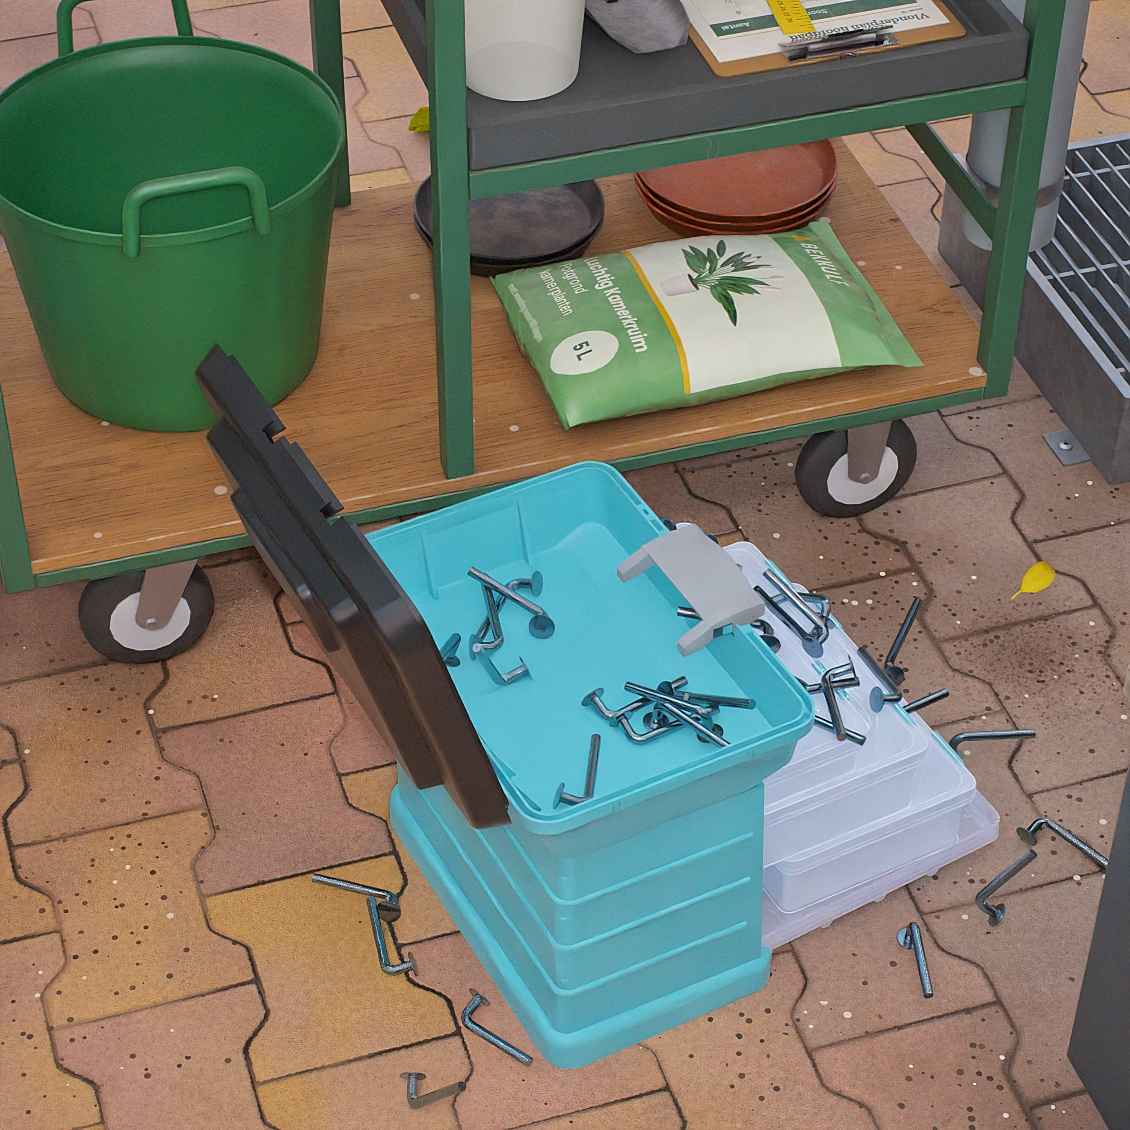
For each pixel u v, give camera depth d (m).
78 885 2.183
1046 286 2.636
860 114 2.168
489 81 2.147
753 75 2.123
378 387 2.384
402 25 2.217
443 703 1.698
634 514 2.089
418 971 2.118
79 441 2.324
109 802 2.253
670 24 2.210
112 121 2.407
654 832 1.925
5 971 2.115
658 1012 2.055
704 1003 2.078
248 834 2.227
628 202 2.608
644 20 2.227
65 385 2.347
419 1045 2.063
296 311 2.302
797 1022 2.082
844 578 2.473
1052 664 2.388
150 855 2.209
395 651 1.656
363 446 2.321
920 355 2.425
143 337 2.240
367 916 2.161
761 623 2.001
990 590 2.462
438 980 2.111
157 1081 2.035
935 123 3.062
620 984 2.023
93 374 2.293
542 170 2.106
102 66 2.376
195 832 2.228
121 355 2.260
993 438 2.630
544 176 2.110
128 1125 2.004
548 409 2.362
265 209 2.153
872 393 2.383
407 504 2.290
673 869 1.964
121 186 2.443
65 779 2.273
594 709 2.005
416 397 2.374
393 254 2.539
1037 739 2.317
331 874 2.194
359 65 3.149
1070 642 2.410
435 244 2.139
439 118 2.044
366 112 3.071
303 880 2.189
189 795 2.260
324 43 2.474
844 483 2.492
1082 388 2.589
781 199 2.570
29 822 2.235
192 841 2.221
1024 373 2.709
